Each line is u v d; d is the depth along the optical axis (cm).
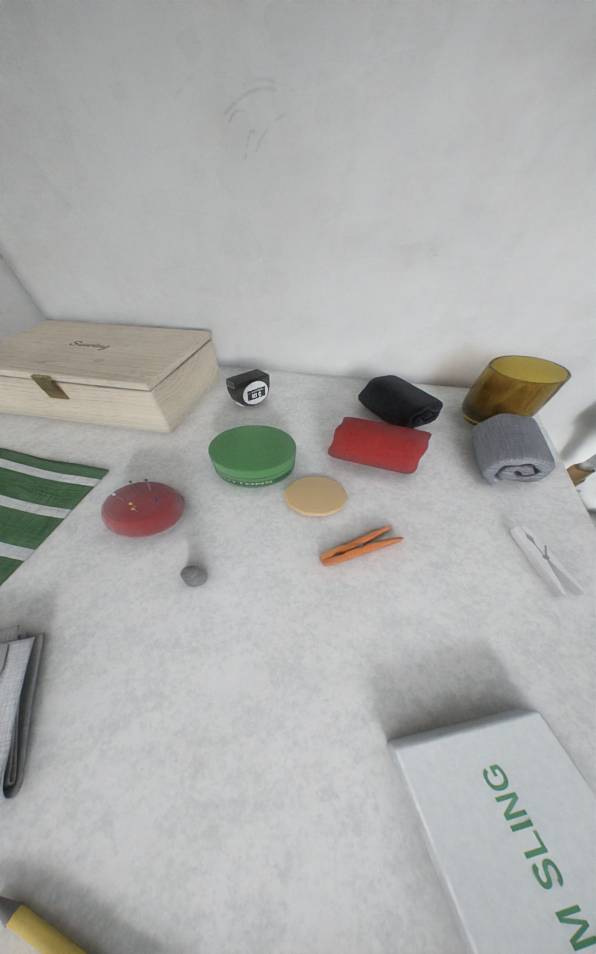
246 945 12.9
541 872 13.1
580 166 25.3
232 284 38.8
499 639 21.1
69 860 14.4
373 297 37.0
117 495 26.4
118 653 20.5
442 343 40.2
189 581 22.6
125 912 13.4
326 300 38.3
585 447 50.6
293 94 24.9
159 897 13.7
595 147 24.4
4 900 13.4
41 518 28.1
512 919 12.3
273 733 17.6
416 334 39.8
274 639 21.1
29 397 36.4
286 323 41.9
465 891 12.8
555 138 24.4
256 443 30.7
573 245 29.6
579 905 12.5
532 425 30.2
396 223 30.7
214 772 16.5
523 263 31.5
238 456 29.3
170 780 16.3
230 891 13.8
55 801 15.8
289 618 22.1
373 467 33.1
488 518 28.3
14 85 27.5
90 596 23.3
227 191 31.0
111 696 18.9
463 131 24.9
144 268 39.1
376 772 16.5
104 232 36.4
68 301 45.4
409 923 13.2
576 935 12.0
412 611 22.4
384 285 35.6
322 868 14.3
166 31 23.5
